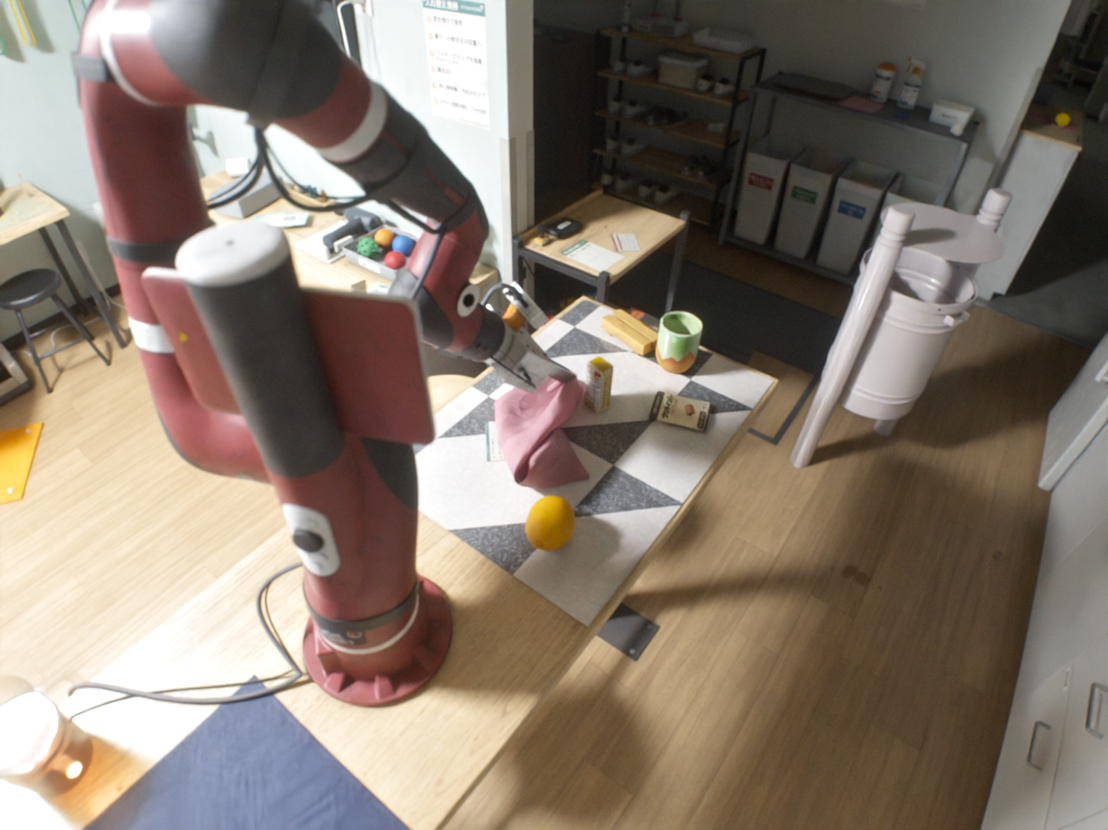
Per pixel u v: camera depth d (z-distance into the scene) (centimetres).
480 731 76.7
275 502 219.7
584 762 159.0
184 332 53.5
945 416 257.8
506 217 170.6
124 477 225.8
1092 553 157.8
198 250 43.0
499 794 152.8
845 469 235.4
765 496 225.6
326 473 57.3
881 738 162.5
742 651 182.2
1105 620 133.0
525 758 159.5
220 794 69.4
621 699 171.6
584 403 120.3
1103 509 164.2
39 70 243.0
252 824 67.3
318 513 59.6
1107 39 666.5
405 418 55.7
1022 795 126.9
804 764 158.1
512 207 168.4
